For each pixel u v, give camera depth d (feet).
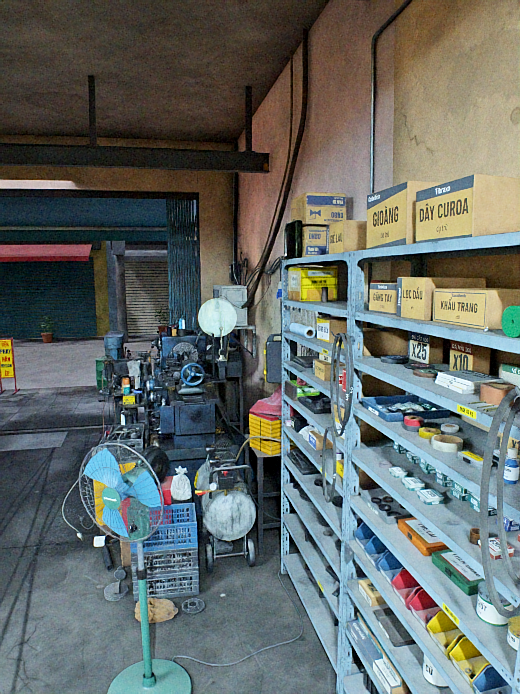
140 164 13.111
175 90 13.634
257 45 10.936
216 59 11.657
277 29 10.194
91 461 6.269
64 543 11.074
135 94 13.877
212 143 19.116
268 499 13.389
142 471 6.437
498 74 4.774
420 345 5.870
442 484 5.171
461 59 5.334
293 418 9.067
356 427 6.280
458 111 5.453
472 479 3.853
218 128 17.300
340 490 6.630
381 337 6.341
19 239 23.026
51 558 10.451
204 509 9.782
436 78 5.831
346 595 6.495
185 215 19.527
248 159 13.742
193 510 9.507
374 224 5.562
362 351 6.394
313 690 7.011
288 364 8.975
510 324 3.422
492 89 4.876
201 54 11.372
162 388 12.837
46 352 40.099
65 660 7.550
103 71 12.215
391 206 5.143
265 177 14.615
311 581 9.072
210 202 19.419
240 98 14.334
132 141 18.438
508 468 3.731
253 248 16.659
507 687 3.991
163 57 11.496
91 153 12.792
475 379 4.307
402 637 5.463
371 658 5.825
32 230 23.099
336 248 6.843
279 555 10.643
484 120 5.030
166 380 13.469
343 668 6.662
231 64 11.953
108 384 16.200
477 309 3.986
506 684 4.009
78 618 8.556
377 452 6.217
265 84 13.265
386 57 7.023
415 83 6.301
